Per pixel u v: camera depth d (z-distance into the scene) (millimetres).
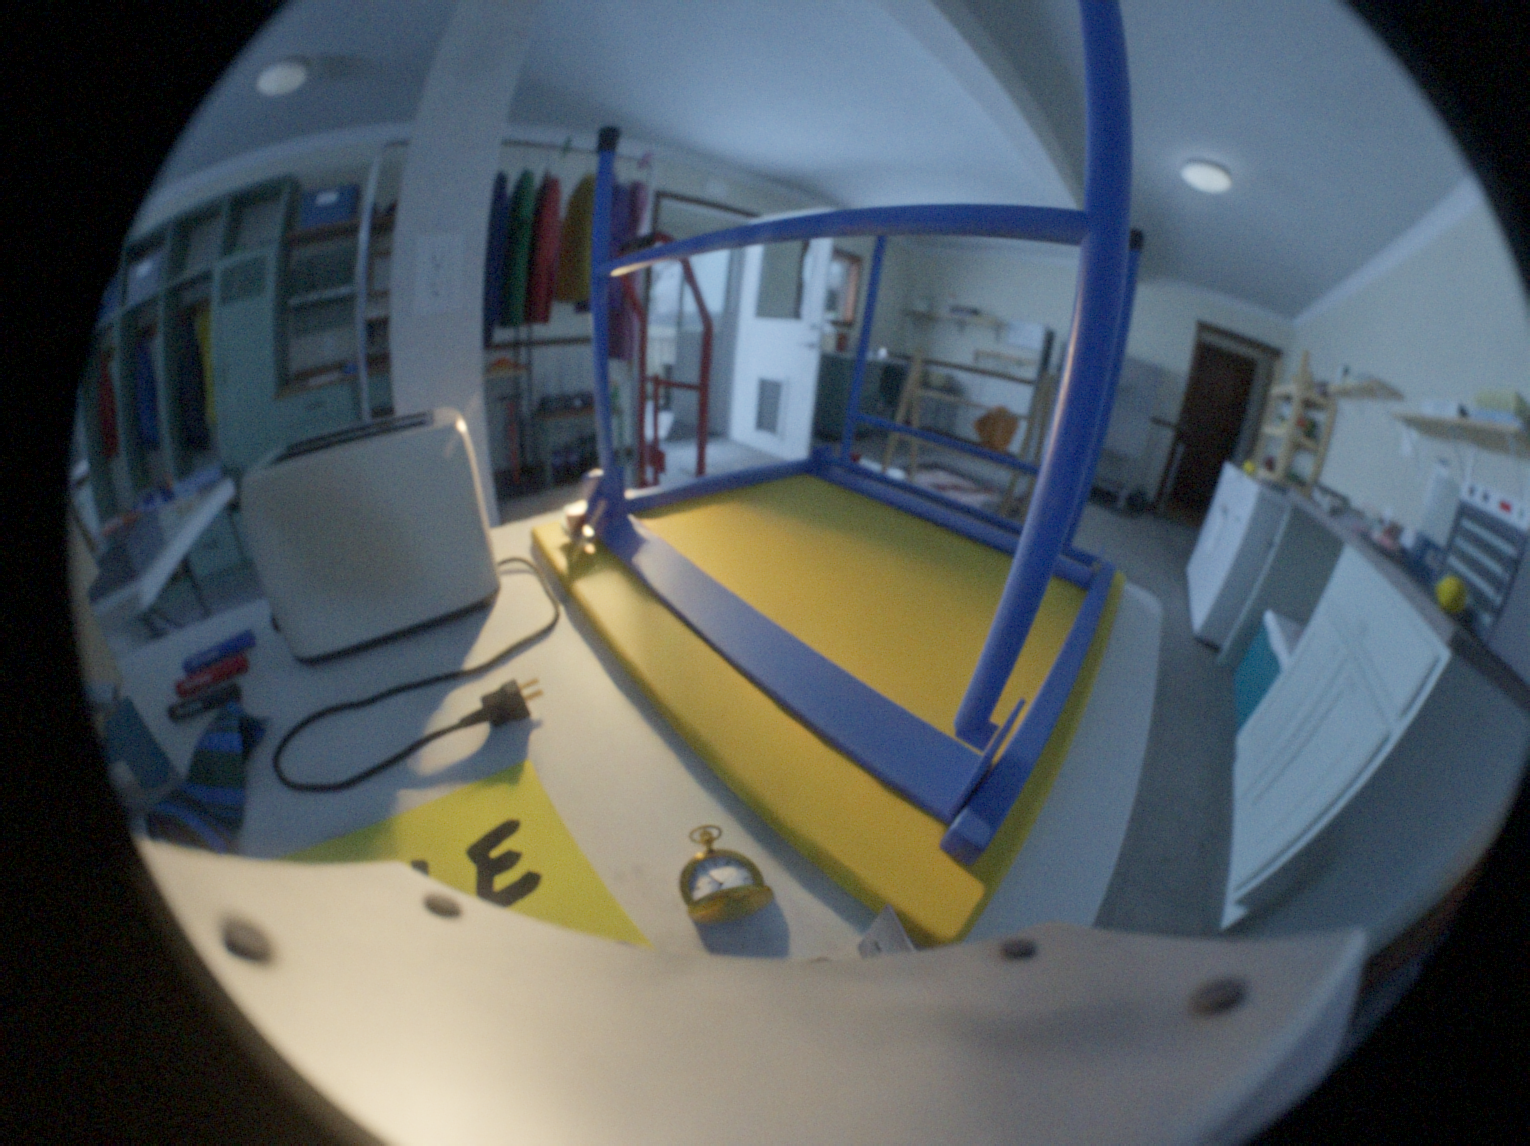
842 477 788
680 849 210
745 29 1027
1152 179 1531
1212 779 946
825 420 4369
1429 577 351
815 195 3401
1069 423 147
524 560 447
